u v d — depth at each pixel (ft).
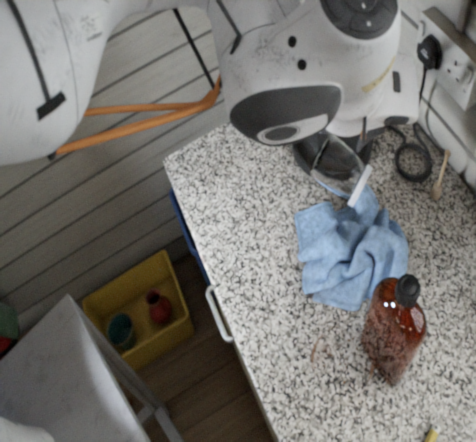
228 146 3.079
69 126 1.005
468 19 2.119
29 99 0.871
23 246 4.555
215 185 2.926
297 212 2.733
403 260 2.294
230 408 5.079
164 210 5.389
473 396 2.029
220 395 5.172
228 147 3.074
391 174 2.774
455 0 2.156
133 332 5.442
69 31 0.918
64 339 2.826
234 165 2.987
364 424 2.066
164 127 4.579
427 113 2.812
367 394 2.137
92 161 4.365
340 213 2.667
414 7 2.516
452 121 2.585
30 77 0.859
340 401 2.142
